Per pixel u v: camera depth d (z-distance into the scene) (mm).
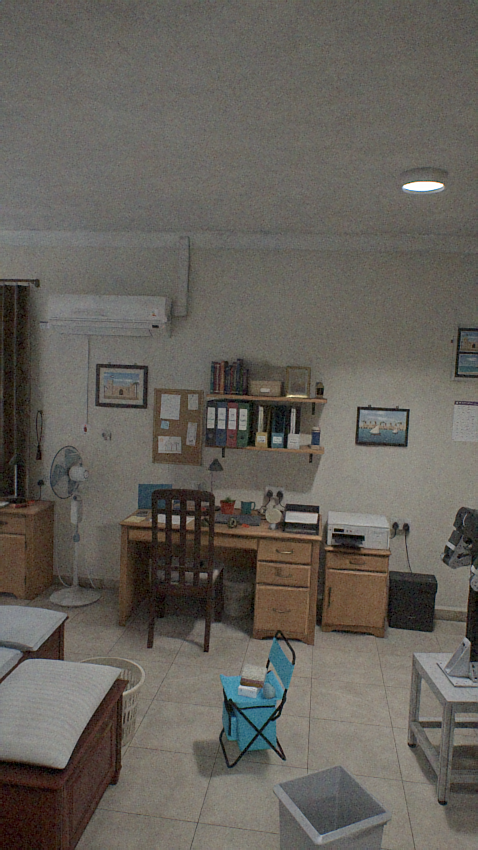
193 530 4195
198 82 2211
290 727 3197
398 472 4659
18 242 4897
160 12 1783
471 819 2585
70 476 4703
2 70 2182
